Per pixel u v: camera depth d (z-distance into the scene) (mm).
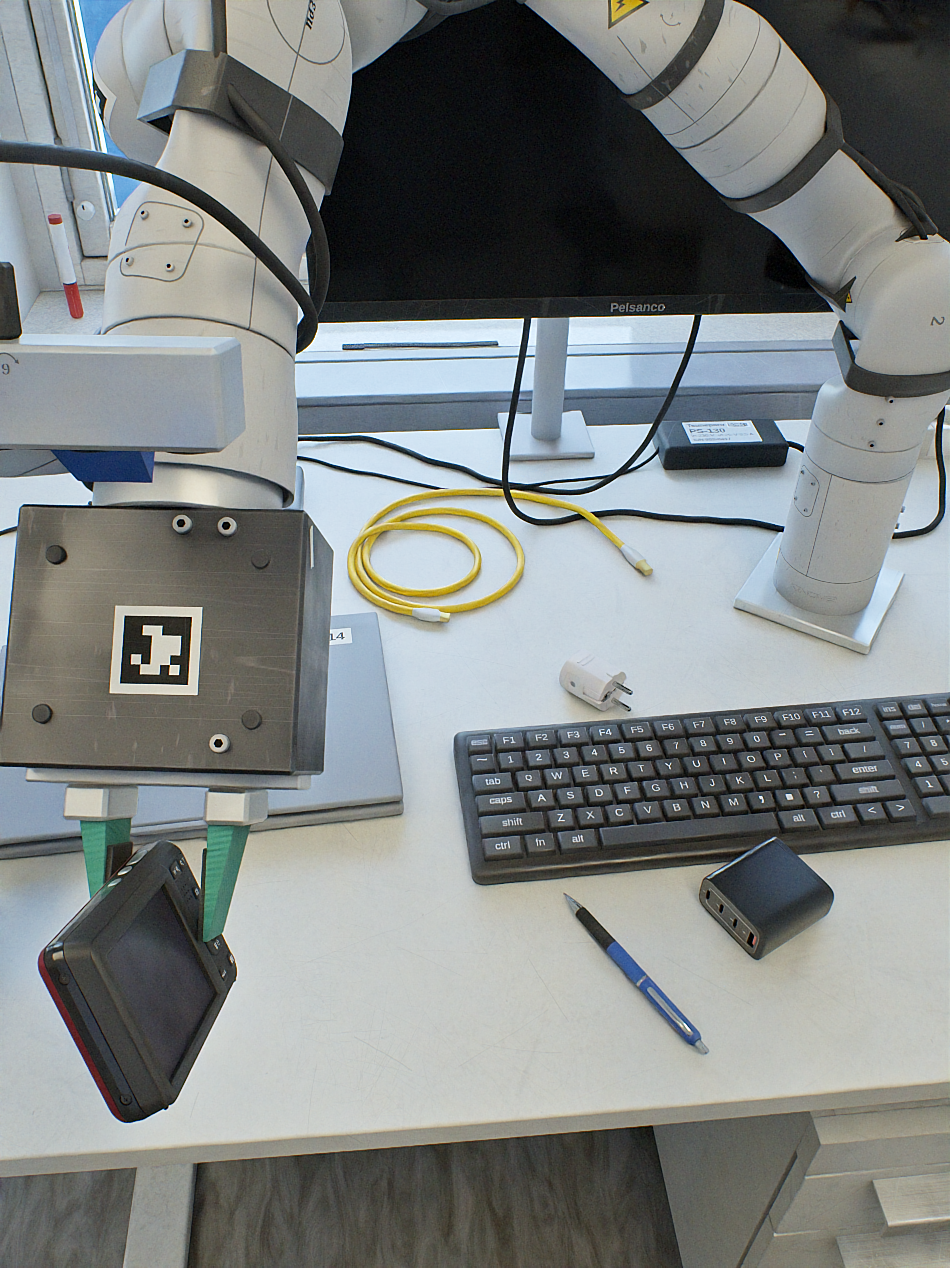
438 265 838
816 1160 774
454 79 750
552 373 1138
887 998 681
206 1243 1234
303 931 712
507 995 679
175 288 356
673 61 643
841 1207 842
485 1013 669
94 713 341
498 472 1156
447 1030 660
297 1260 1222
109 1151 600
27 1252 1222
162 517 349
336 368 1316
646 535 1070
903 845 776
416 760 832
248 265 366
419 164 786
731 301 881
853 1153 772
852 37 755
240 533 348
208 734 339
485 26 730
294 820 771
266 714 340
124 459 294
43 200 1407
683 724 838
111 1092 291
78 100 1343
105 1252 1224
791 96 670
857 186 771
